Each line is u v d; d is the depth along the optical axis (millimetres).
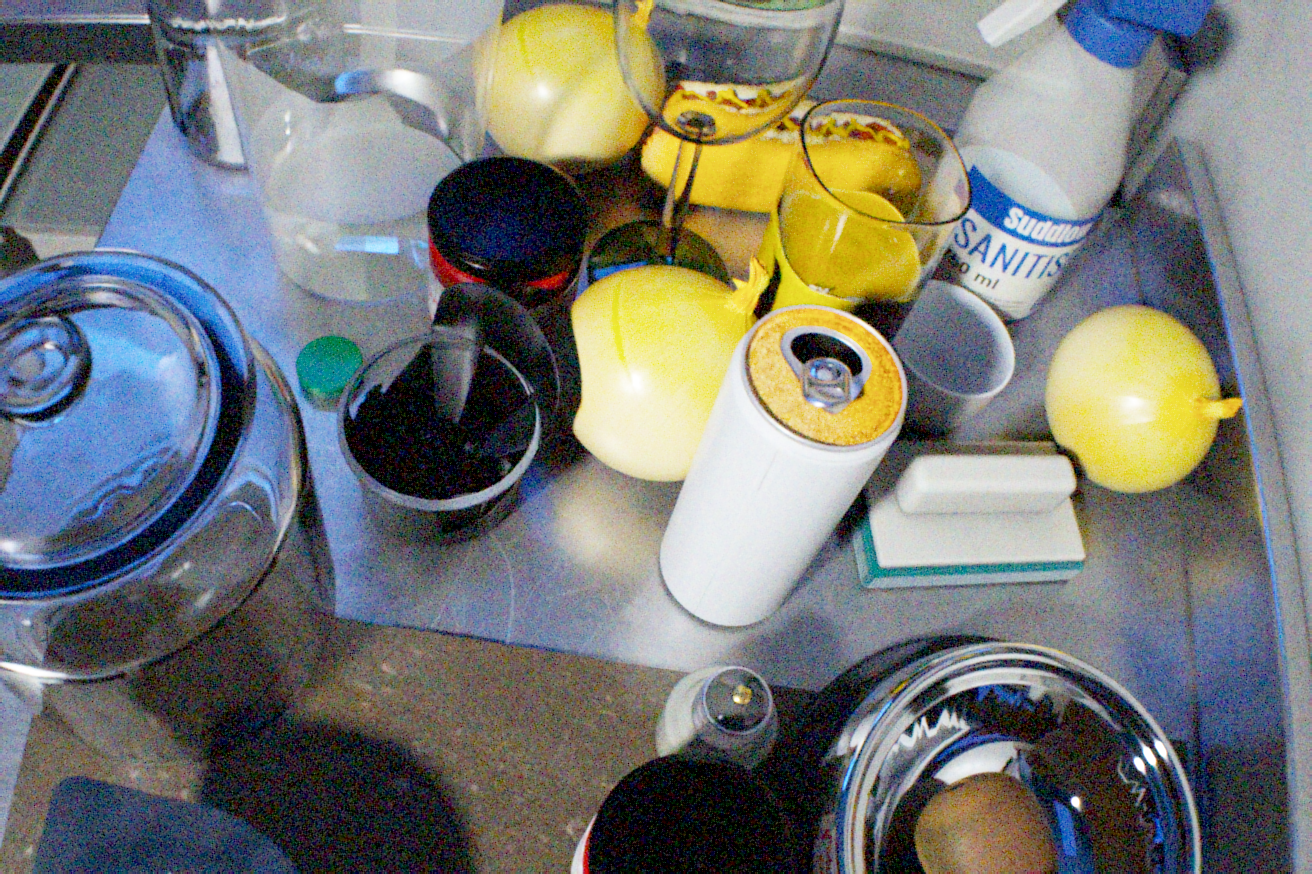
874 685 430
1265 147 460
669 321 411
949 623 468
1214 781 436
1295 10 421
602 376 418
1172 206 525
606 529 471
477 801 418
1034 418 516
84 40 628
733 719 386
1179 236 517
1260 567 424
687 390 413
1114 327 448
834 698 440
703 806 344
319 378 478
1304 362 429
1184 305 511
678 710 411
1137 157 608
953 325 499
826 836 381
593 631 453
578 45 474
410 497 415
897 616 467
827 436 330
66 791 345
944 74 646
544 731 431
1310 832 369
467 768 423
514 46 480
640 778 346
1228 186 499
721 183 523
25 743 409
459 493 447
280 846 404
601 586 461
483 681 437
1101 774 418
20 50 635
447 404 460
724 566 409
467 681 437
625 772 428
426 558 459
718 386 416
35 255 965
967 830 377
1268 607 415
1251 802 404
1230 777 423
